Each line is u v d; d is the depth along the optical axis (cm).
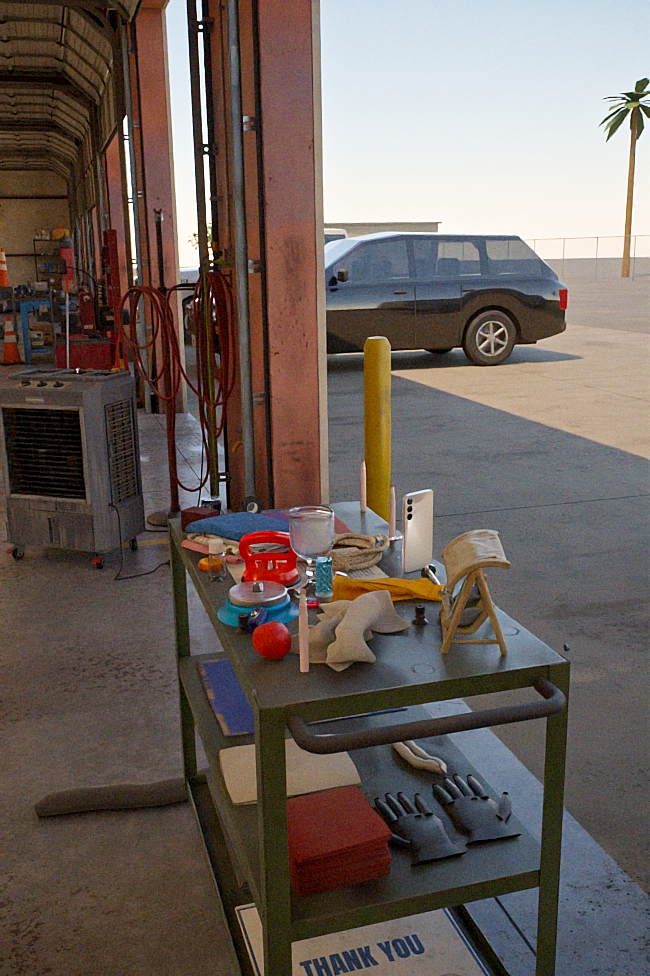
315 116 412.0
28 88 1351.1
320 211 422.3
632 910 218.0
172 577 230.7
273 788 136.7
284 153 412.1
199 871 234.7
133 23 822.7
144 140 850.2
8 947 210.0
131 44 836.8
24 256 2697.2
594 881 228.2
